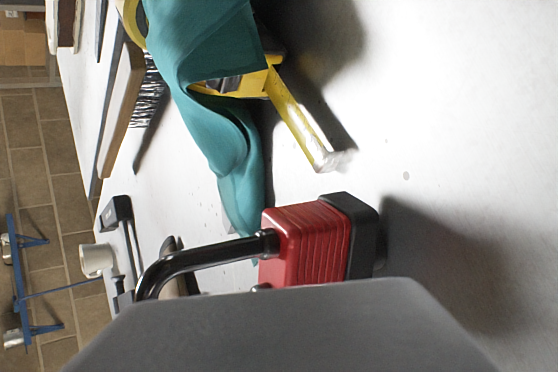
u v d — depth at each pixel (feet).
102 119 2.828
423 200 0.714
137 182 2.248
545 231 0.556
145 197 2.154
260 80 0.988
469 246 0.652
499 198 0.603
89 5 2.678
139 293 0.635
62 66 3.978
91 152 3.277
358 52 0.796
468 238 0.652
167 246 1.784
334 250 0.730
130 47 1.552
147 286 0.632
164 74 0.968
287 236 0.683
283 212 0.730
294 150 1.009
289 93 0.934
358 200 0.773
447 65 0.645
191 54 0.901
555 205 0.542
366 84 0.789
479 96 0.609
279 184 1.084
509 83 0.571
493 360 0.642
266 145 1.113
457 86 0.635
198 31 0.891
